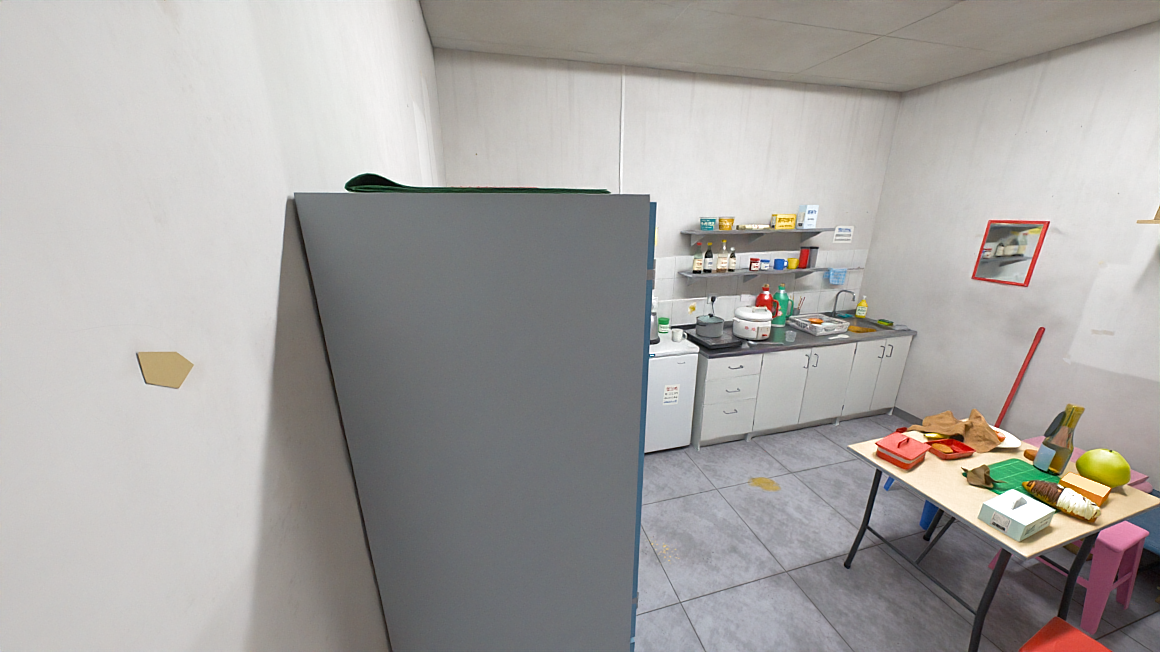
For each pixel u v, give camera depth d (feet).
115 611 0.632
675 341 8.871
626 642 2.430
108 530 0.631
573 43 6.934
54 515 0.557
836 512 7.364
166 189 0.803
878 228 10.854
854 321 11.333
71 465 0.584
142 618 0.677
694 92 8.559
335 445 1.530
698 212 9.407
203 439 0.850
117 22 0.720
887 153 10.377
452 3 5.573
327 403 1.488
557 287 1.649
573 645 2.309
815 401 9.783
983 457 5.335
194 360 0.842
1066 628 4.055
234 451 0.946
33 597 0.525
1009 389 8.355
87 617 0.590
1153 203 6.379
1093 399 7.188
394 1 3.584
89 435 0.613
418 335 1.552
